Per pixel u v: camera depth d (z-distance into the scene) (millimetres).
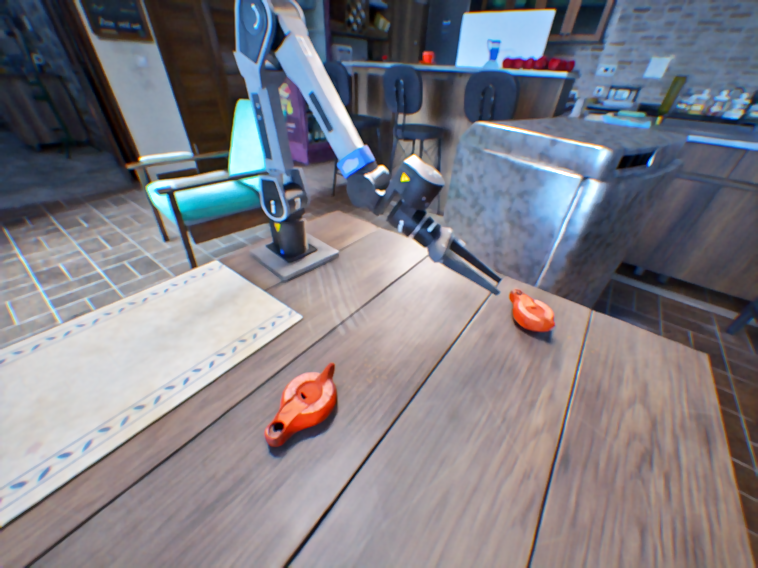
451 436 366
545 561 276
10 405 365
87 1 2331
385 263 683
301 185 612
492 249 1311
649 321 1711
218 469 324
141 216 2482
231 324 495
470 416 389
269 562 266
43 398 374
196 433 354
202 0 2897
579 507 312
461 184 1347
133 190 2941
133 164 1845
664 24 3340
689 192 1705
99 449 329
